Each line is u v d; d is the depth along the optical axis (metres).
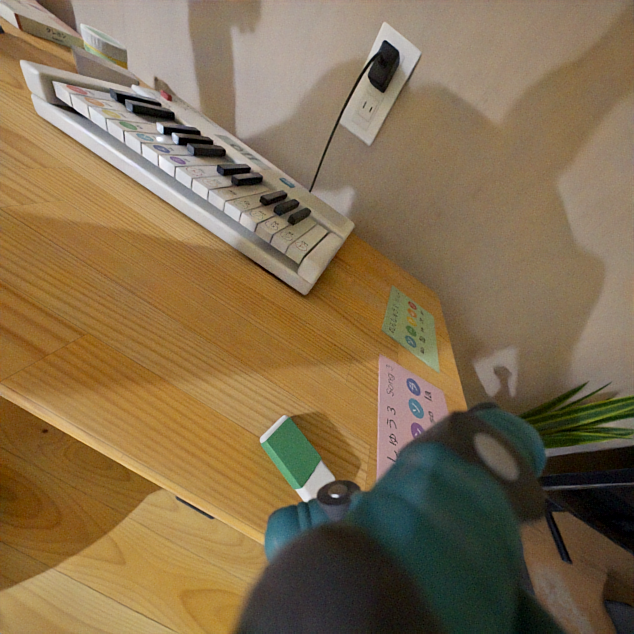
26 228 0.149
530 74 0.285
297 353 0.195
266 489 0.123
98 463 0.564
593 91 0.277
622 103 0.276
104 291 0.148
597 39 0.256
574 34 0.259
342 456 0.156
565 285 0.408
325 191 0.450
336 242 0.278
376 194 0.423
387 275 0.418
